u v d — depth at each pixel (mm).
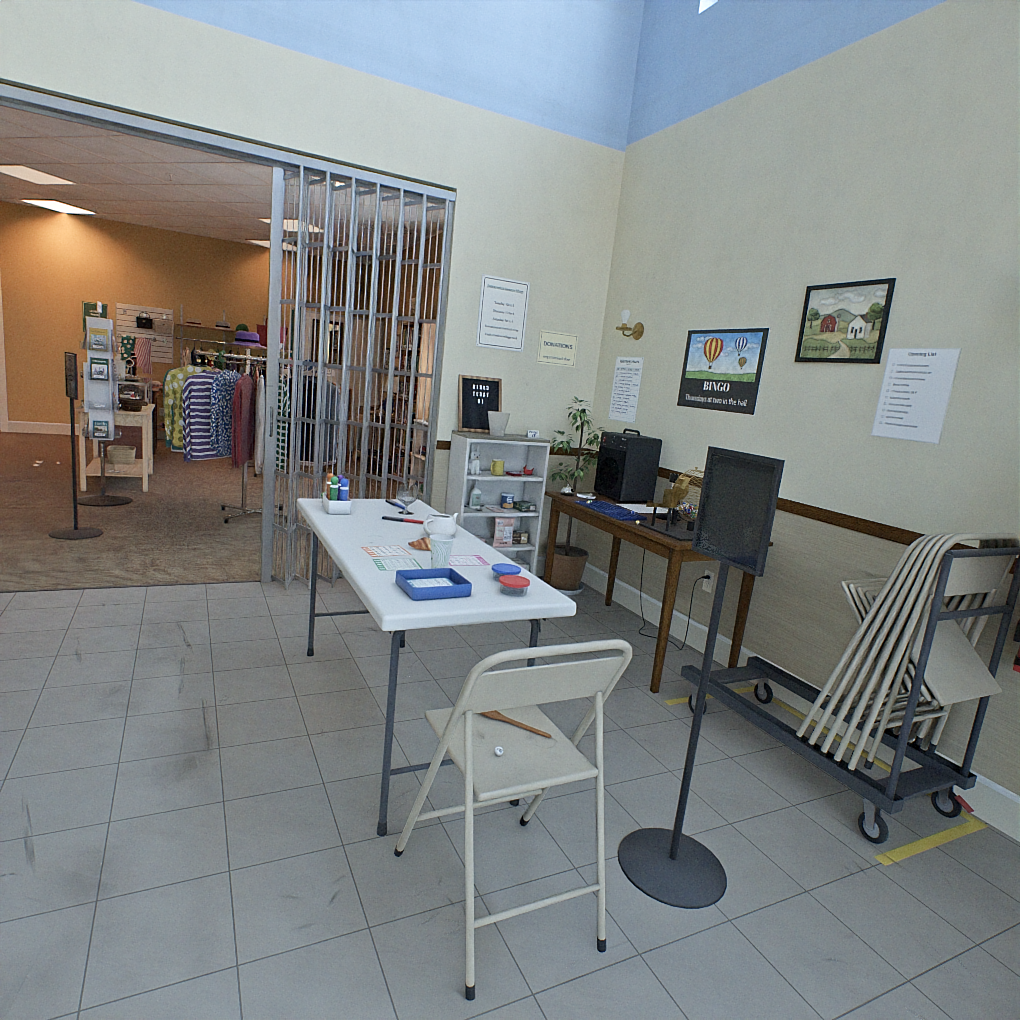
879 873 1996
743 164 3348
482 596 1907
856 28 2785
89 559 4060
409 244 8224
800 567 3030
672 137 3838
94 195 7286
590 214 4242
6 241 8250
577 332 4396
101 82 3015
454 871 1825
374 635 3365
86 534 4510
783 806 2281
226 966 1473
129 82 3059
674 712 2879
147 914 1586
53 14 2890
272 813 1981
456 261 3927
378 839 1918
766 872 1949
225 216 7674
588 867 1894
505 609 1834
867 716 2175
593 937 1654
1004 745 2274
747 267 3322
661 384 3919
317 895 1695
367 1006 1415
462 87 3717
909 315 2577
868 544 2729
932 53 2501
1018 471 2238
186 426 4789
